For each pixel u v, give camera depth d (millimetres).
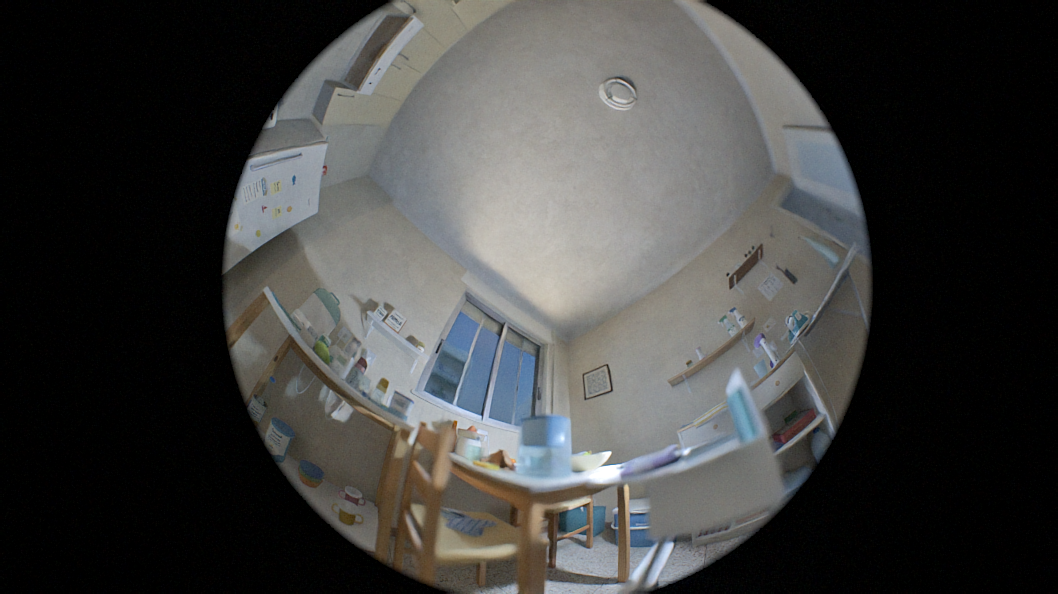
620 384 1462
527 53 567
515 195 1441
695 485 93
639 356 1517
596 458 468
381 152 987
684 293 1510
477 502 434
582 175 1320
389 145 967
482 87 789
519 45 491
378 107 404
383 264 1020
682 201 1335
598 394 1538
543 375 1809
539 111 983
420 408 714
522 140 1148
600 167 1265
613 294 2033
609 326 2079
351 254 774
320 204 514
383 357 715
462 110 918
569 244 1703
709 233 1478
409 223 1441
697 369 938
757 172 806
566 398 1731
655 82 631
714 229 1437
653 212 1451
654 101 779
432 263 1473
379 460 281
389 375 685
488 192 1419
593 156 1212
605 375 1652
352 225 832
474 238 1681
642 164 1197
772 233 729
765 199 837
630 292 2010
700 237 1527
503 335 1767
